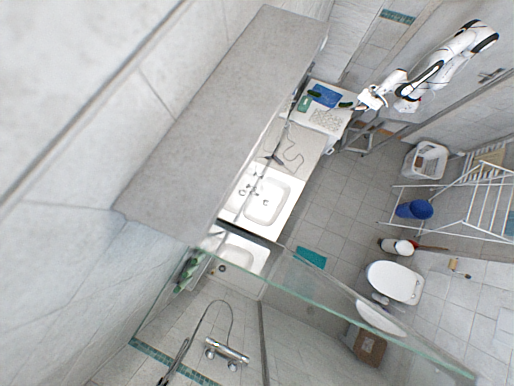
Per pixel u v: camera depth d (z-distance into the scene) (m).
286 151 1.537
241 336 1.288
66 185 0.242
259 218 1.513
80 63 0.199
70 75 0.197
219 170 0.345
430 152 2.320
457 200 1.990
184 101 0.369
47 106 0.192
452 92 1.760
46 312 0.321
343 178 2.367
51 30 0.169
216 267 2.095
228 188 0.337
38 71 0.174
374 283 1.651
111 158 0.283
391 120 1.660
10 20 0.146
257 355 1.168
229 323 1.378
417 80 1.125
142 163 0.350
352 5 1.169
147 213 0.327
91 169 0.263
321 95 1.626
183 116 0.374
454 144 2.205
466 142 2.114
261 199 1.558
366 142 2.487
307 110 1.643
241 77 0.396
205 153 0.354
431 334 1.446
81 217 0.288
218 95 0.386
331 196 2.312
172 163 0.350
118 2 0.202
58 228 0.263
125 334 0.765
